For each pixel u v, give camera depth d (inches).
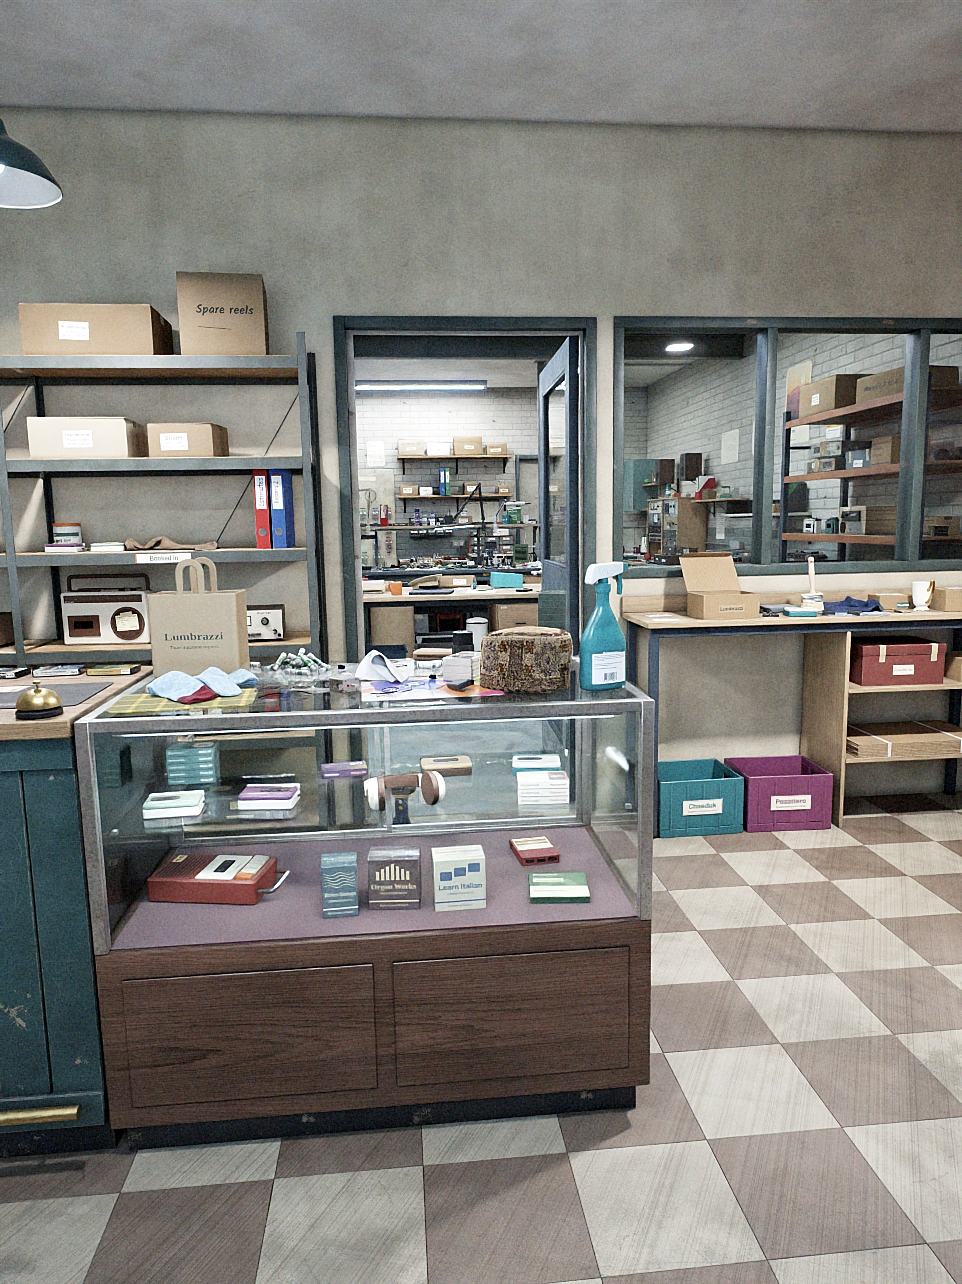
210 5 103.74
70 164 129.78
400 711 66.75
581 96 127.71
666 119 135.58
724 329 144.24
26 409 134.04
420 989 69.99
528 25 109.12
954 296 146.22
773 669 152.48
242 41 111.58
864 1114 74.12
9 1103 68.24
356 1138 72.33
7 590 137.58
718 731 153.10
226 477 138.49
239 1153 70.85
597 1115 74.61
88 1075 68.95
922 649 140.12
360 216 134.93
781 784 139.69
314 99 127.18
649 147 137.80
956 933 105.70
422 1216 64.09
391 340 286.53
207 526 139.28
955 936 104.96
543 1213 64.16
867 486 223.19
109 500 137.19
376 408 401.48
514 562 342.39
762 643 151.59
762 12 107.21
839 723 140.36
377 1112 73.08
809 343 251.47
